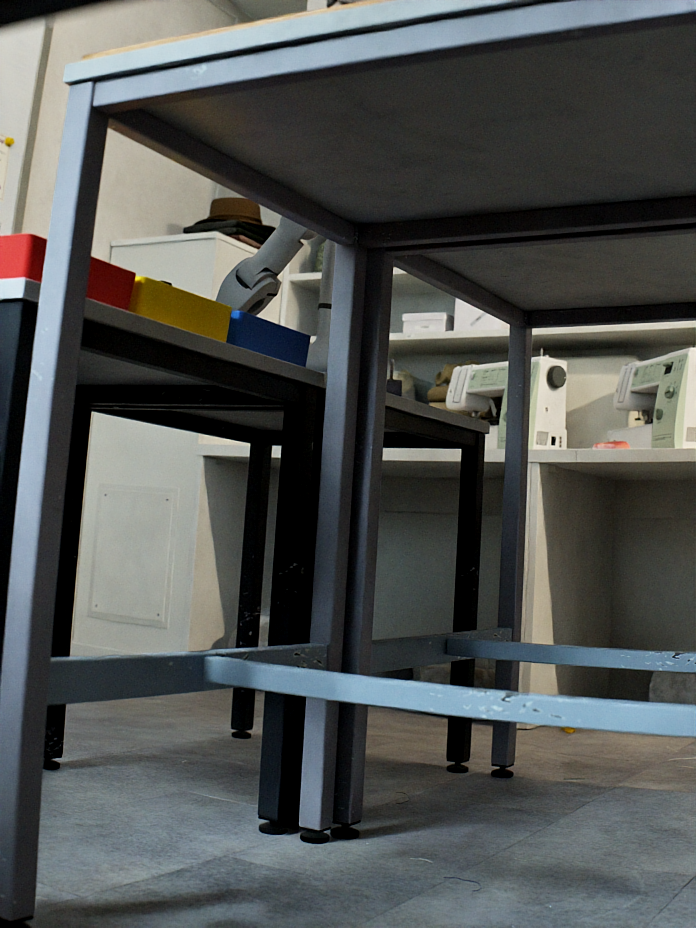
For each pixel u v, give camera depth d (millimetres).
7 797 1134
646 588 3525
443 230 1835
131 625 3521
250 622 2582
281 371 1798
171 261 3845
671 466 3041
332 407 1833
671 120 1387
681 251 1965
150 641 3472
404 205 1792
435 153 1553
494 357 3968
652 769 2345
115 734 2409
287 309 4075
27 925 1117
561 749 2589
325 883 1431
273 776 1696
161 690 1368
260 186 1670
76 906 1233
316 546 1777
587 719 1208
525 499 2411
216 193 4565
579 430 3546
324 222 1822
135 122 1431
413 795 2027
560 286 2263
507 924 1289
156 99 1320
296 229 2344
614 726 1192
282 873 1464
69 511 2105
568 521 3236
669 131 1422
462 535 2410
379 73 1303
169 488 3592
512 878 1496
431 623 3817
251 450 2709
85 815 1673
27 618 1185
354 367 1859
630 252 1989
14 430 1296
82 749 2199
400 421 2156
